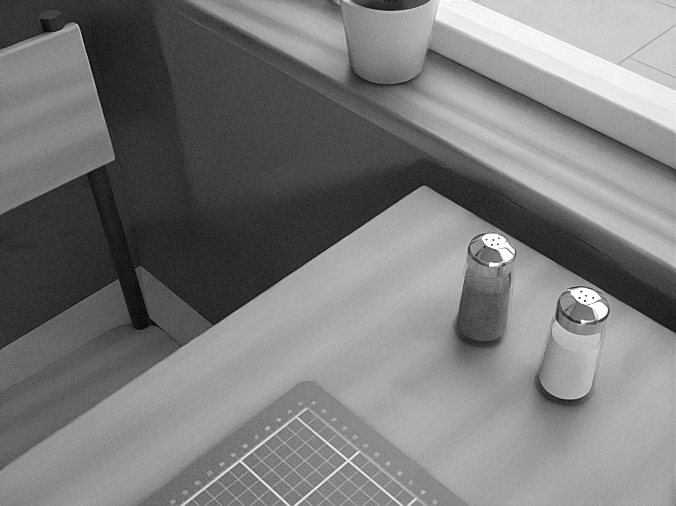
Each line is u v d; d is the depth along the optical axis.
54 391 1.029
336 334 0.704
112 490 0.608
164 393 0.665
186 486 0.606
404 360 0.685
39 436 0.986
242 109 1.150
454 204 0.812
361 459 0.620
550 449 0.628
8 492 0.607
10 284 1.460
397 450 0.625
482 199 0.912
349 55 0.889
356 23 0.843
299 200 1.158
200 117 1.236
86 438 0.637
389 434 0.638
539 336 0.701
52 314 1.556
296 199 1.162
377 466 0.616
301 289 0.739
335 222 1.123
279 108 1.090
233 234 1.332
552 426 0.641
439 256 0.765
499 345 0.695
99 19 1.307
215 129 1.222
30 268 1.473
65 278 1.537
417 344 0.696
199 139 1.267
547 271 0.751
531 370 0.677
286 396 0.658
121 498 0.603
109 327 1.663
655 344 0.694
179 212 1.427
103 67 1.372
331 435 0.634
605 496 0.601
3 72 0.855
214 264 1.427
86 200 1.487
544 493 0.603
